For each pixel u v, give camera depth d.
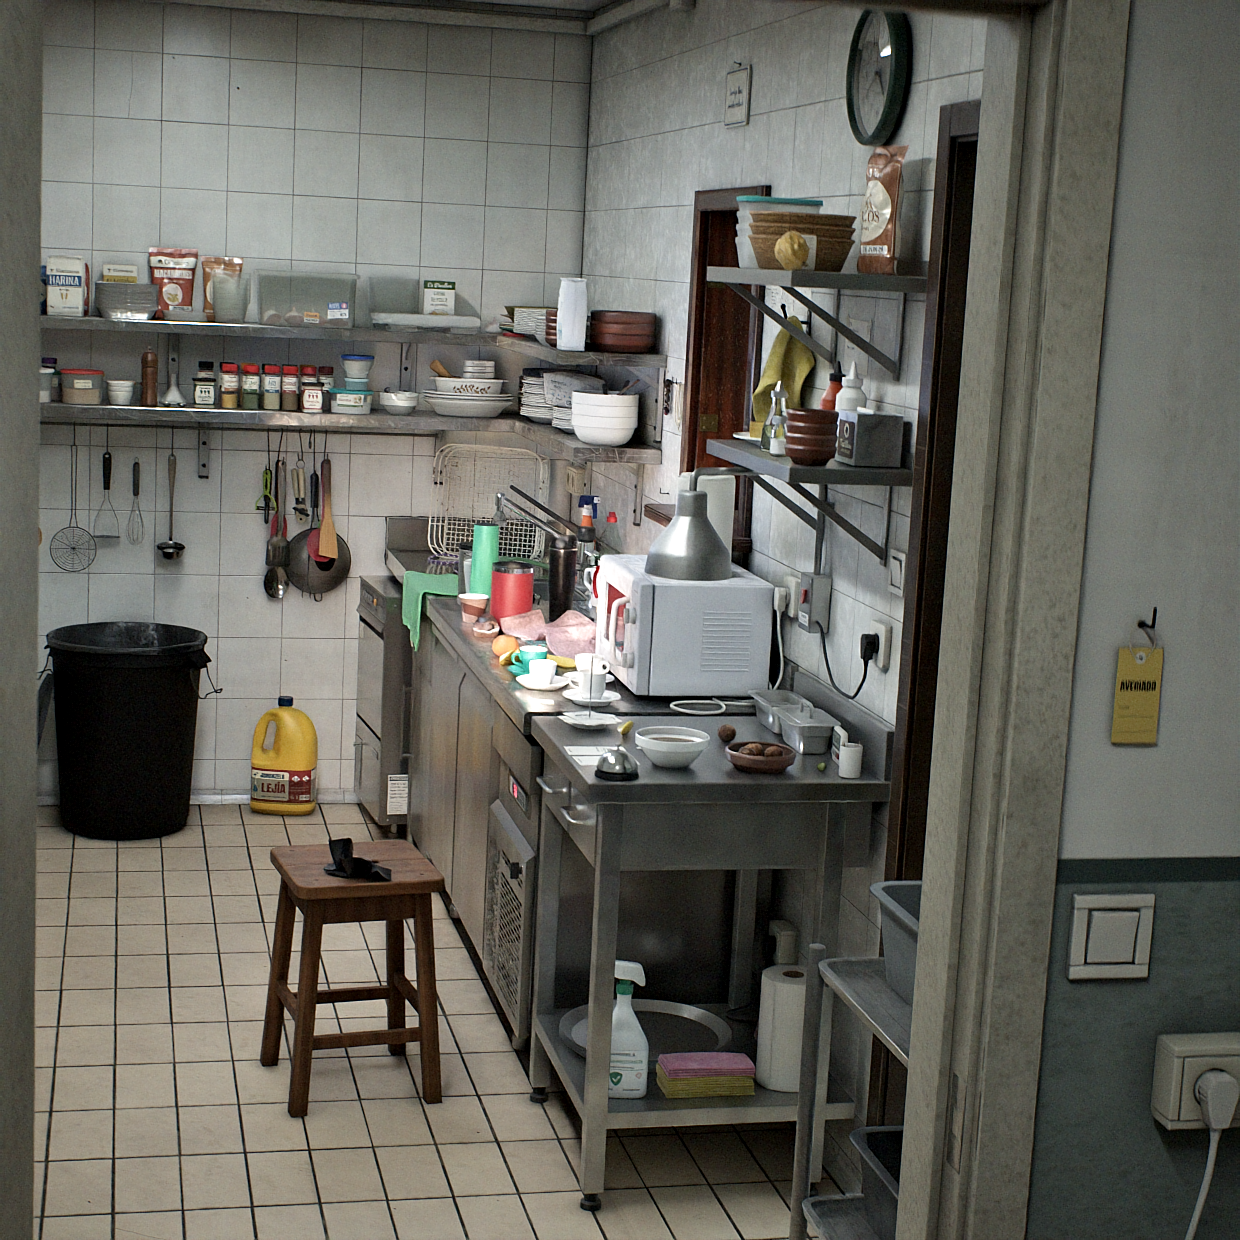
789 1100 4.224
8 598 1.569
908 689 4.023
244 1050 4.883
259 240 6.777
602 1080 4.106
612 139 6.599
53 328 6.682
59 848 6.418
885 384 4.208
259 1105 4.575
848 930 4.377
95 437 6.766
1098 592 1.981
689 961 4.779
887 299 4.204
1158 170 1.925
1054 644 1.963
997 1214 2.049
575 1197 4.204
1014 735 1.970
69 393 6.484
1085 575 1.975
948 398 3.933
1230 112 1.931
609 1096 4.187
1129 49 1.900
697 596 4.739
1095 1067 2.063
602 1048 4.095
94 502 6.798
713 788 4.051
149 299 6.503
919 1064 2.155
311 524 6.870
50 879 6.103
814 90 4.667
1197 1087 2.037
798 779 4.110
